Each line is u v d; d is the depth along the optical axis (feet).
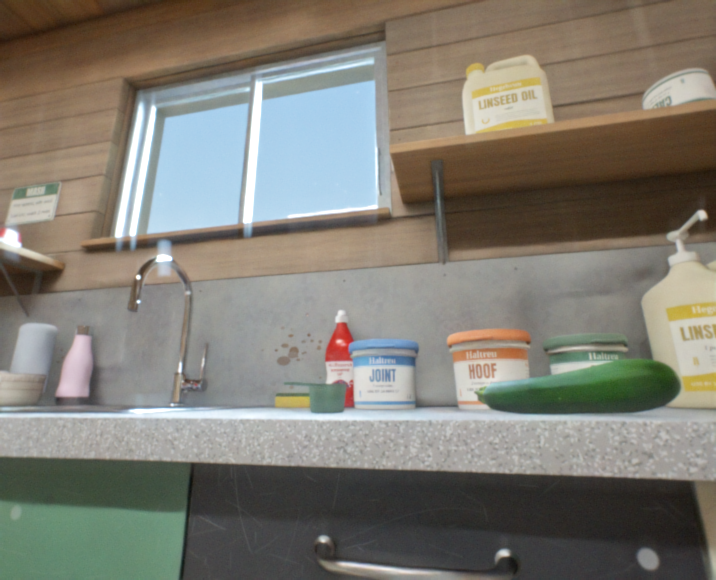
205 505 1.306
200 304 3.723
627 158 2.882
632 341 2.832
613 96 3.388
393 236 3.484
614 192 3.159
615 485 1.072
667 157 2.873
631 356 2.807
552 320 2.991
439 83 3.832
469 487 1.149
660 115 2.456
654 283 2.903
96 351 3.842
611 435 0.995
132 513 1.354
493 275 3.183
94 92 4.932
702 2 3.440
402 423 1.115
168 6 5.074
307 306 3.472
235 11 4.757
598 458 0.988
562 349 2.320
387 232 3.508
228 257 3.810
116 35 5.144
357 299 3.386
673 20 3.455
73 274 4.192
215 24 4.774
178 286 3.834
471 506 1.134
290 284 3.568
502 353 2.065
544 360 2.927
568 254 3.097
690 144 2.728
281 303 3.536
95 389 3.726
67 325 4.009
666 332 2.260
